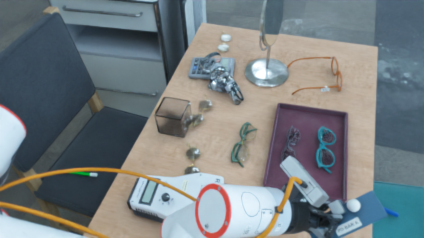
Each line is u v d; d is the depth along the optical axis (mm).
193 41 1406
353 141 1067
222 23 2795
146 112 1838
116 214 941
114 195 977
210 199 574
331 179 979
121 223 924
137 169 1028
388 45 2548
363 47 1343
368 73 1252
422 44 2541
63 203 1287
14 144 674
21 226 566
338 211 753
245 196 572
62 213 1796
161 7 1460
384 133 2049
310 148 1048
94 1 1432
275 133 1087
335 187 963
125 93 1768
